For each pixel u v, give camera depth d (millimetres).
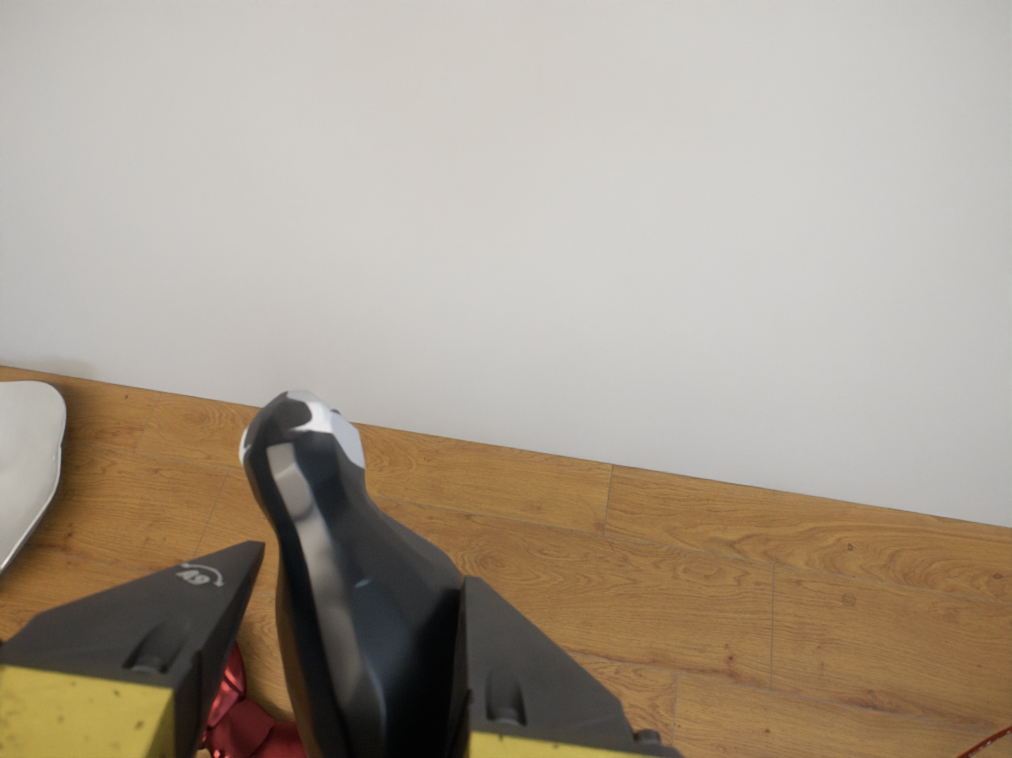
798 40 239
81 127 336
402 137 305
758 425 445
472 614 179
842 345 366
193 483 530
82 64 304
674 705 451
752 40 242
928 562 487
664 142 283
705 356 396
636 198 310
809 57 243
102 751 119
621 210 317
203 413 557
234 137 323
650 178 299
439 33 261
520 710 150
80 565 504
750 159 282
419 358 453
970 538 494
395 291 398
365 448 539
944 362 363
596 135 286
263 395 539
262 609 486
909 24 228
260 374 511
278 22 270
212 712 435
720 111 267
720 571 489
